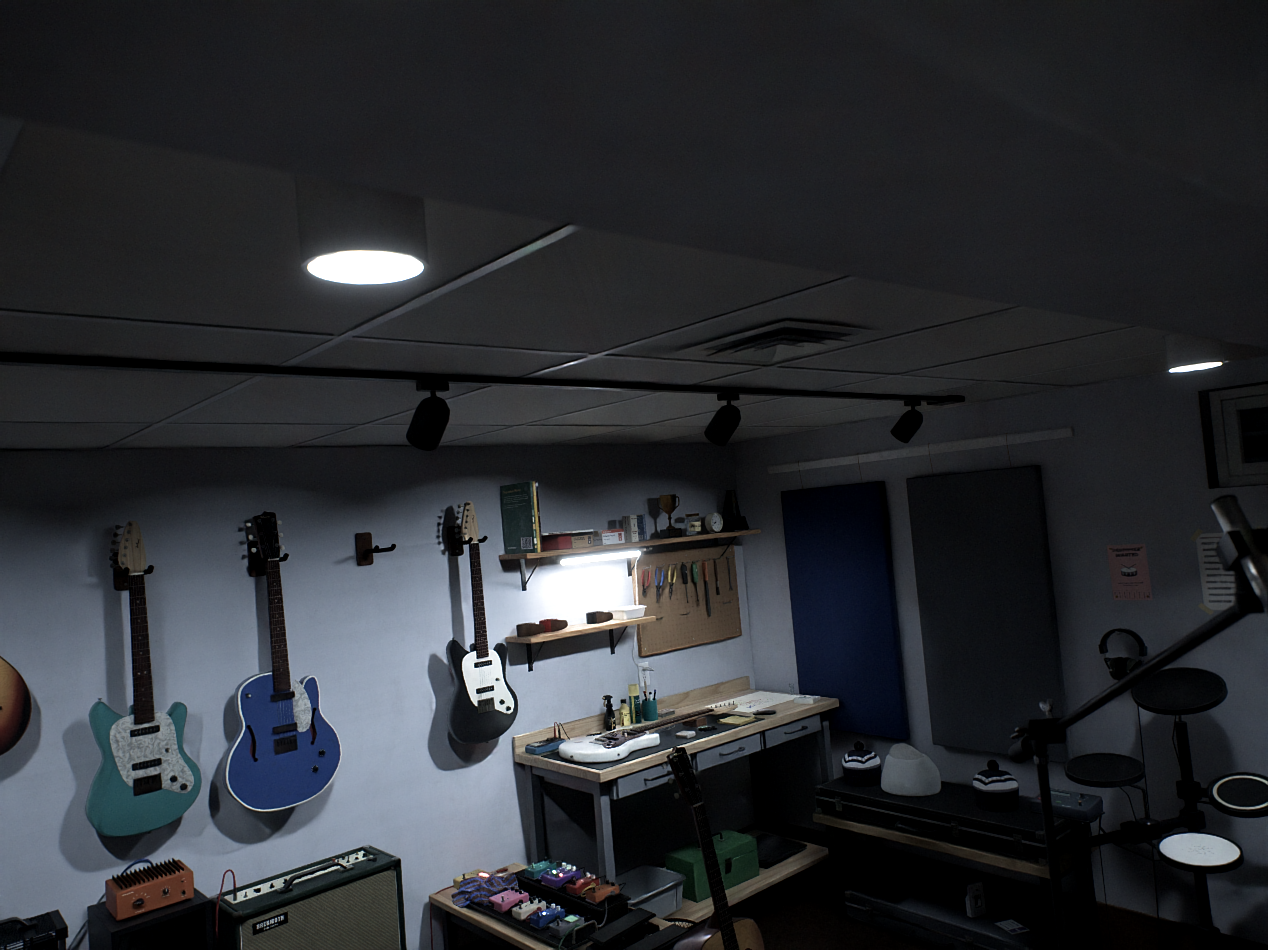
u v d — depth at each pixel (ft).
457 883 12.312
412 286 4.767
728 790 16.182
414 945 12.200
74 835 9.876
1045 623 12.666
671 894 13.129
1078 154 1.714
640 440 15.005
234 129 1.324
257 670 11.189
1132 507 11.952
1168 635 11.704
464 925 11.899
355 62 1.167
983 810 12.551
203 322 5.167
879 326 6.958
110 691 10.185
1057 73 1.554
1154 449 11.737
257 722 10.635
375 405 8.758
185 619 10.723
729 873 13.856
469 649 13.081
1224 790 10.251
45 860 9.700
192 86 1.197
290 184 3.317
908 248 2.242
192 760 10.198
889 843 14.854
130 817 9.767
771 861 14.530
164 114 1.266
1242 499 11.062
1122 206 2.064
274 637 10.815
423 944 12.281
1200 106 1.998
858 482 15.015
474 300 5.142
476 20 1.094
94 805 9.572
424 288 4.823
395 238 3.128
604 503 14.911
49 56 1.108
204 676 10.804
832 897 14.672
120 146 2.926
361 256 3.443
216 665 10.897
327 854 11.557
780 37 1.192
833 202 1.852
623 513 15.156
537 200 1.697
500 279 4.762
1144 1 1.832
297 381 7.178
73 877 9.844
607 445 15.057
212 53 1.123
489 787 13.107
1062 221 2.136
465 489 13.257
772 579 16.443
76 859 9.872
